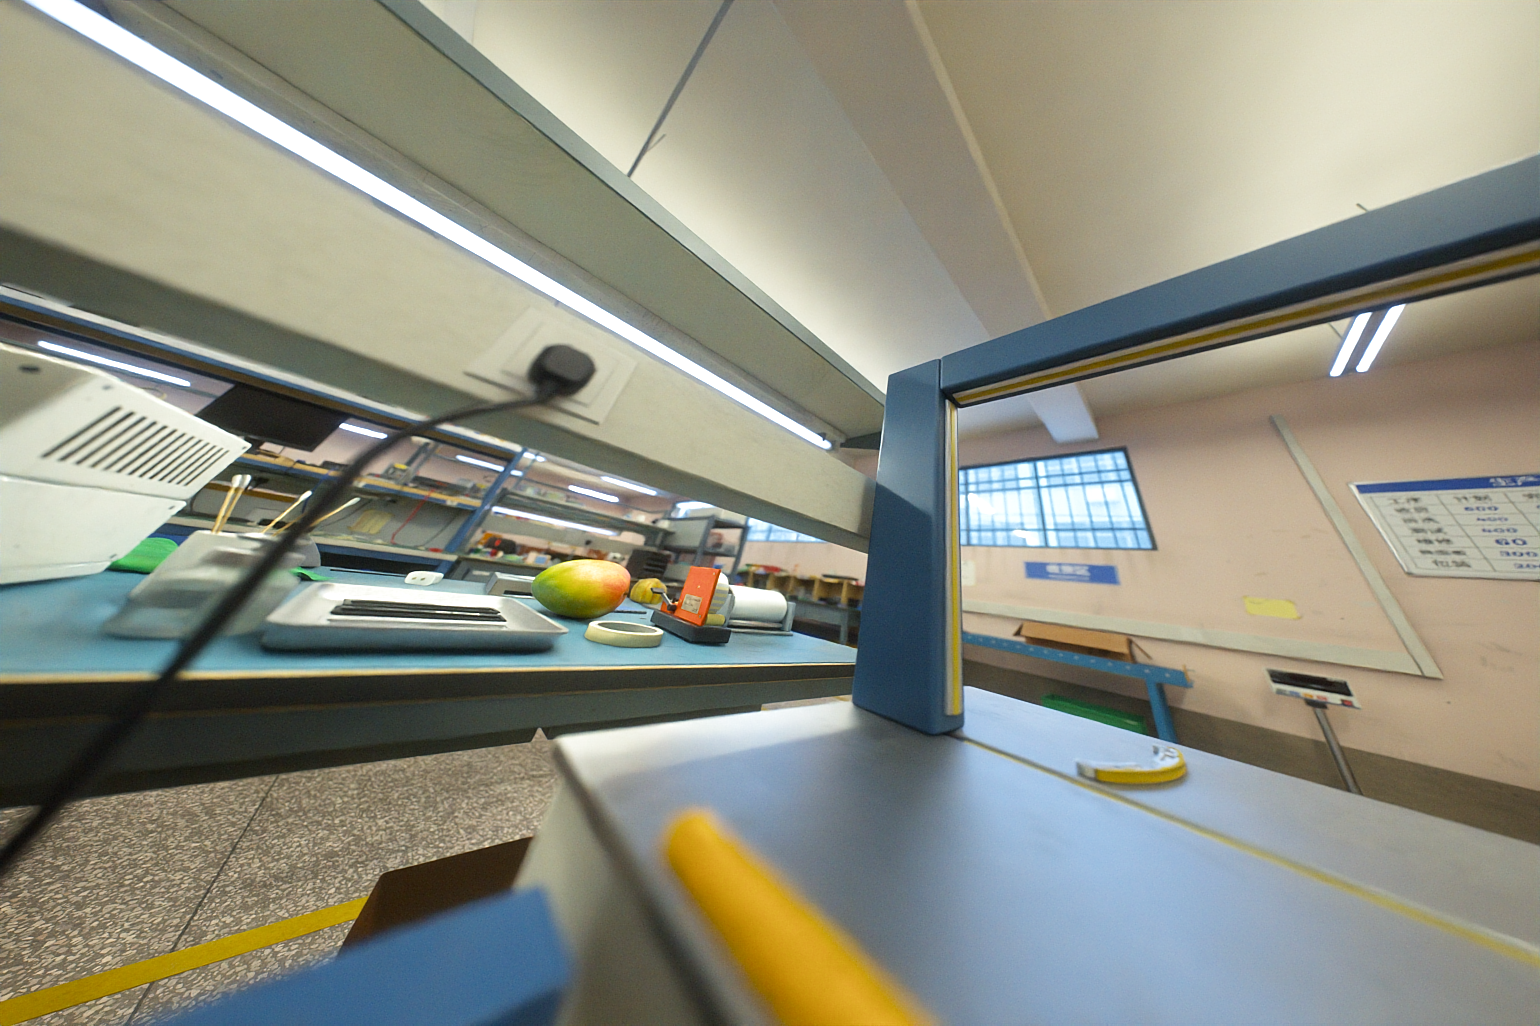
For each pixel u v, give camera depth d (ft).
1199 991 0.361
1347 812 0.921
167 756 0.641
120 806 2.652
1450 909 0.570
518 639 1.058
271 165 0.606
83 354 16.264
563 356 0.780
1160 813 0.761
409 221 7.223
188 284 0.524
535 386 0.802
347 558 6.824
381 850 2.636
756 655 1.611
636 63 4.902
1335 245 0.951
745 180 6.107
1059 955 0.376
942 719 1.025
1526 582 5.592
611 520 9.755
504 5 4.568
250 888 2.229
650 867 0.404
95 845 2.340
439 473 26.697
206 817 2.676
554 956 0.321
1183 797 0.847
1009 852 0.535
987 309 6.799
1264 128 4.575
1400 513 6.621
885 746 0.866
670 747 0.690
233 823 2.662
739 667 1.382
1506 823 4.866
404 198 1.488
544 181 1.498
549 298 8.958
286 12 1.115
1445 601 5.937
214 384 20.836
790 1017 0.167
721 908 0.212
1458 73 3.946
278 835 2.623
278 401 5.541
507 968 0.306
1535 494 5.884
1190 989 0.361
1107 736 1.291
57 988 1.659
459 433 6.541
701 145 5.713
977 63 4.421
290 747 0.727
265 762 1.135
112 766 0.607
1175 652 7.556
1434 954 0.465
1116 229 5.950
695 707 1.314
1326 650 6.341
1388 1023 0.359
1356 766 5.716
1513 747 5.075
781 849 0.465
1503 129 4.279
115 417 0.846
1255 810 0.839
